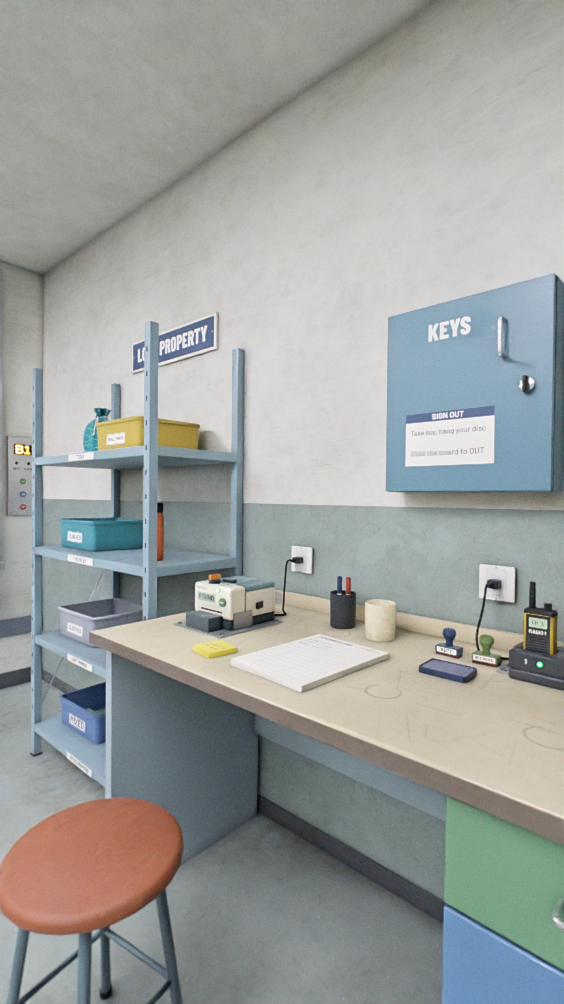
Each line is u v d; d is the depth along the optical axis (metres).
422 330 1.240
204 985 1.140
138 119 1.754
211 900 1.382
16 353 2.899
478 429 1.148
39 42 1.457
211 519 1.952
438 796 1.281
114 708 1.339
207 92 1.633
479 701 0.893
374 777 1.409
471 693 0.929
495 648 1.210
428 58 1.337
